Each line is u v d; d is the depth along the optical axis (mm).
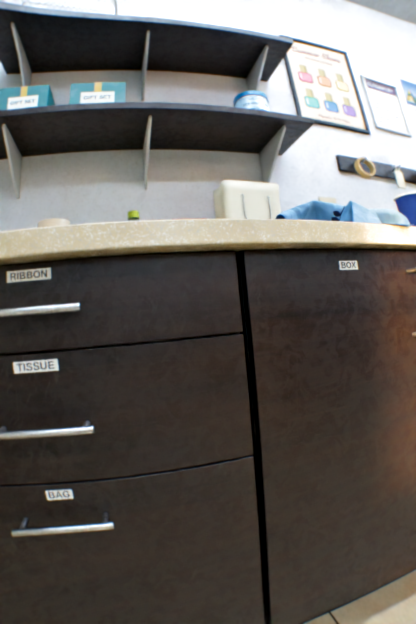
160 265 488
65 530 390
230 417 504
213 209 1085
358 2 1359
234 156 1116
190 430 487
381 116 1326
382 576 578
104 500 445
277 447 522
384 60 1387
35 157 936
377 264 594
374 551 573
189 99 1084
